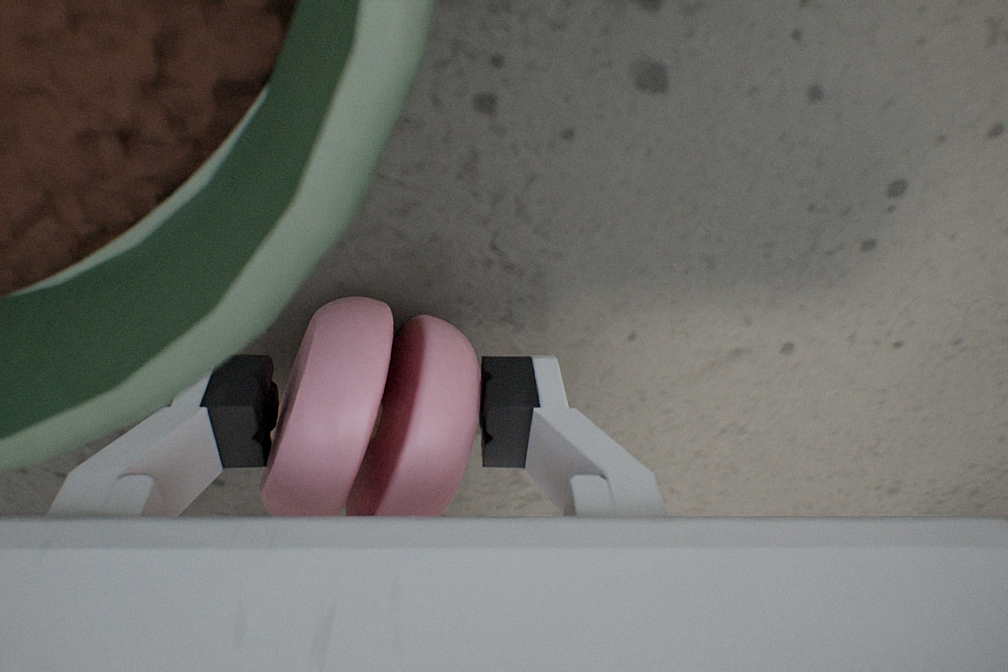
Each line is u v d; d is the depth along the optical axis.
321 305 0.160
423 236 0.151
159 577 0.091
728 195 0.149
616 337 0.168
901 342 0.171
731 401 0.180
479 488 0.194
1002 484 0.200
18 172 0.057
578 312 0.163
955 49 0.134
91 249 0.066
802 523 0.100
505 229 0.151
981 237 0.156
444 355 0.131
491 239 0.152
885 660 0.084
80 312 0.063
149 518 0.099
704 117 0.139
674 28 0.130
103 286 0.064
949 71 0.136
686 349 0.170
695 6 0.128
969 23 0.131
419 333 0.139
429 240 0.152
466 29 0.129
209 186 0.062
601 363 0.172
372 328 0.130
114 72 0.054
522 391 0.133
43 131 0.056
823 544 0.096
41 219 0.061
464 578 0.091
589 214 0.150
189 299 0.053
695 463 0.191
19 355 0.062
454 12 0.127
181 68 0.055
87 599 0.088
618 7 0.128
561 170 0.144
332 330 0.129
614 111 0.138
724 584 0.091
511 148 0.141
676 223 0.152
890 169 0.147
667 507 0.201
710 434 0.186
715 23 0.130
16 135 0.055
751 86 0.136
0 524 0.097
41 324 0.064
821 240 0.155
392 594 0.089
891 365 0.175
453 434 0.126
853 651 0.085
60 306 0.065
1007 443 0.192
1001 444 0.192
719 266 0.158
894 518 0.101
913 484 0.199
